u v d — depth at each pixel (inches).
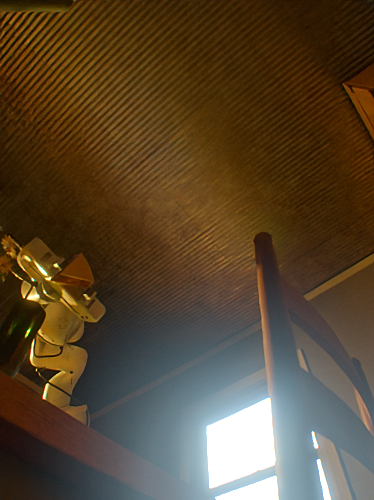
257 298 100.96
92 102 73.36
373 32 65.58
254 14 64.56
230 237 90.45
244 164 80.61
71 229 89.58
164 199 85.14
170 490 16.22
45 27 65.57
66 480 14.40
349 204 85.24
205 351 112.23
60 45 67.58
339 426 11.37
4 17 64.37
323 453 64.83
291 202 85.10
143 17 64.98
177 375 113.87
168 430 98.38
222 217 87.42
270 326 12.64
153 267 95.27
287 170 81.05
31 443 12.83
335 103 73.22
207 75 70.76
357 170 80.95
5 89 71.90
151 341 109.92
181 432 93.53
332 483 59.60
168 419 101.70
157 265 94.91
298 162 80.03
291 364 11.10
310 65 69.34
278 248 92.13
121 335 108.62
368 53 67.68
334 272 96.08
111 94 72.56
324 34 66.25
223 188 83.48
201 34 66.55
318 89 71.82
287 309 13.65
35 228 89.33
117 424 116.19
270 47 67.78
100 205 85.98
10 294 100.79
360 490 55.86
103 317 104.65
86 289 25.85
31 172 81.50
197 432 93.68
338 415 12.00
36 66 69.41
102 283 98.36
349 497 55.61
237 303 101.92
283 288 15.75
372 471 12.26
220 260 94.00
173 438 94.83
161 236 90.38
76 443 13.77
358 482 57.05
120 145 78.40
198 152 79.00
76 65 69.60
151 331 107.47
